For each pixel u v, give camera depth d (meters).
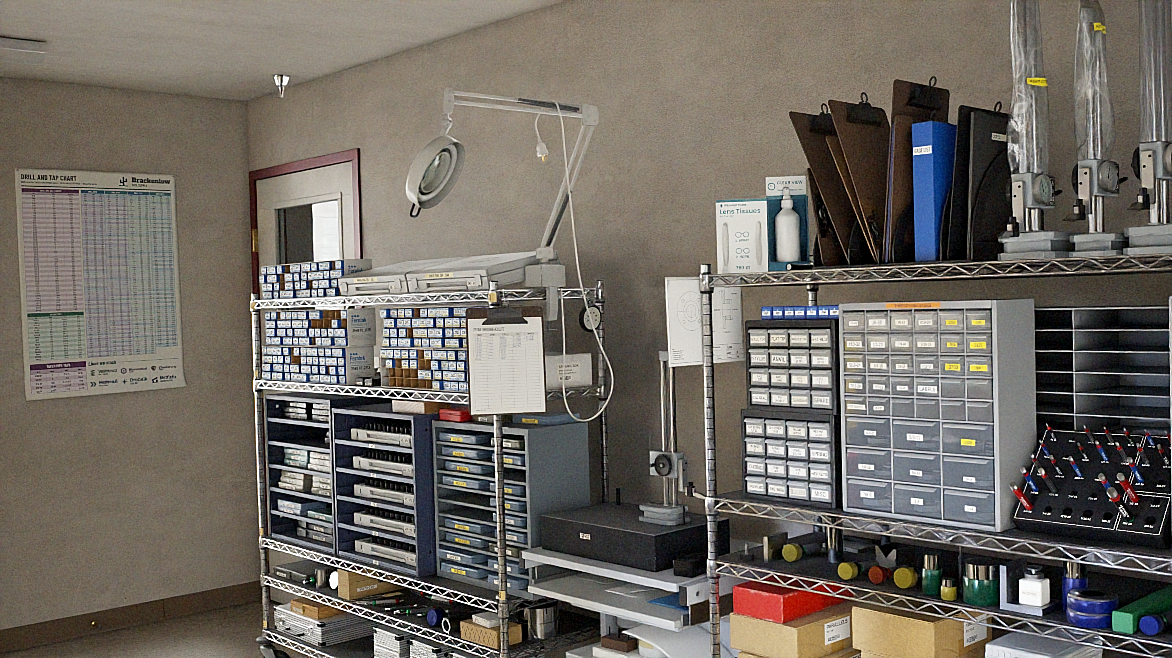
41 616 5.196
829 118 2.755
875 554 2.864
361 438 4.141
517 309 3.447
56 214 5.244
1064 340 2.664
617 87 3.929
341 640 4.389
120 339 5.442
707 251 3.662
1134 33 2.680
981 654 2.702
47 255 5.220
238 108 5.851
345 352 4.126
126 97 5.465
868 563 2.665
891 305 2.498
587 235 4.063
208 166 5.743
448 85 4.623
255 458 5.910
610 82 3.953
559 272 3.593
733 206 2.843
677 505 3.226
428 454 3.869
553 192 4.186
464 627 3.628
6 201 5.102
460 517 3.752
